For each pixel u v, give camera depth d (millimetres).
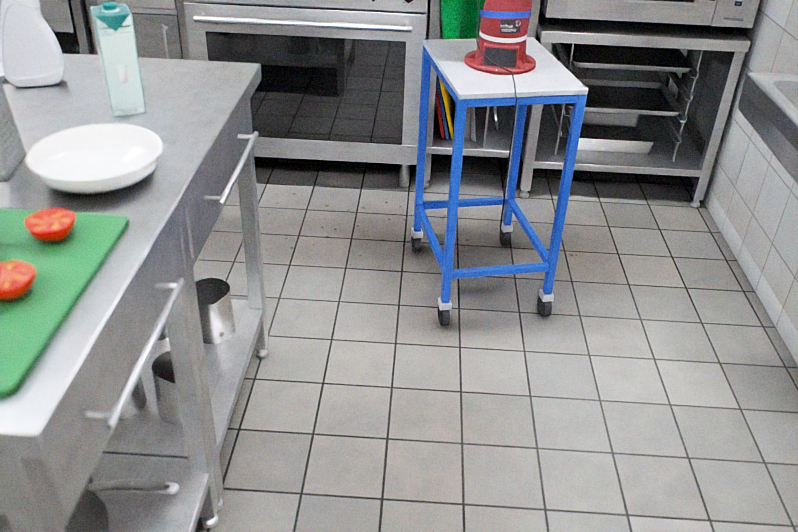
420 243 2787
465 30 2856
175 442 1771
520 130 2629
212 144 1466
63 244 1130
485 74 2171
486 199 2768
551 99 2100
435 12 2852
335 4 2794
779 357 2397
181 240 1417
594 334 2463
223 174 1675
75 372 924
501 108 3524
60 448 962
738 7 2744
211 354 2032
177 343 1496
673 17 2773
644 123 3339
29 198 1266
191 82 1725
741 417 2171
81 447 1024
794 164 1714
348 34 2838
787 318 2447
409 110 2989
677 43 2815
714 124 2990
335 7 2800
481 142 3206
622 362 2352
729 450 2064
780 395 2252
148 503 1627
